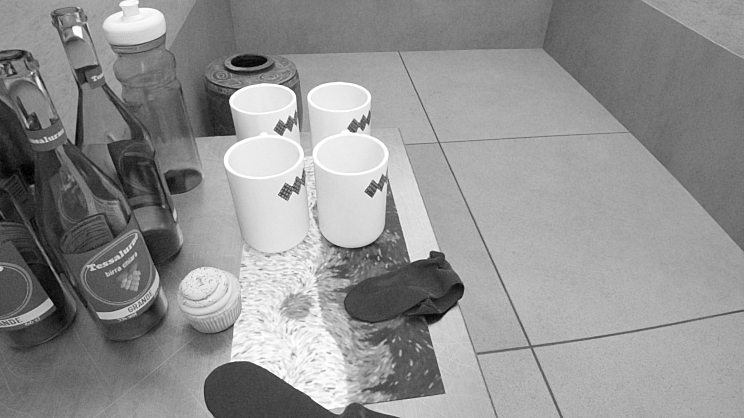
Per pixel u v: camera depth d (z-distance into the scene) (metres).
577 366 1.394
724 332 1.493
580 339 1.472
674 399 1.306
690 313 1.556
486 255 1.742
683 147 2.111
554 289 1.627
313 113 0.598
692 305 1.584
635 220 1.931
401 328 0.475
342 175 0.480
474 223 1.883
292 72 1.885
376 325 0.477
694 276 1.692
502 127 2.484
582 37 2.866
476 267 1.693
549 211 1.956
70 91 0.862
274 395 0.412
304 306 0.492
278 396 0.412
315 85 2.785
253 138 0.526
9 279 0.382
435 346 0.461
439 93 2.766
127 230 0.394
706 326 1.513
